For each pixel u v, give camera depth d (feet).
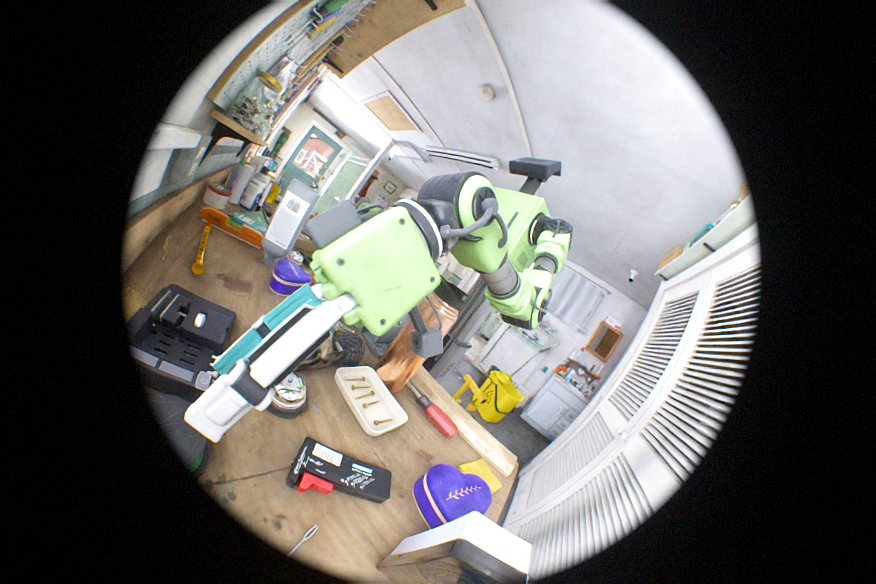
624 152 2.604
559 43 1.553
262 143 1.456
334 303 0.328
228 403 0.185
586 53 1.441
